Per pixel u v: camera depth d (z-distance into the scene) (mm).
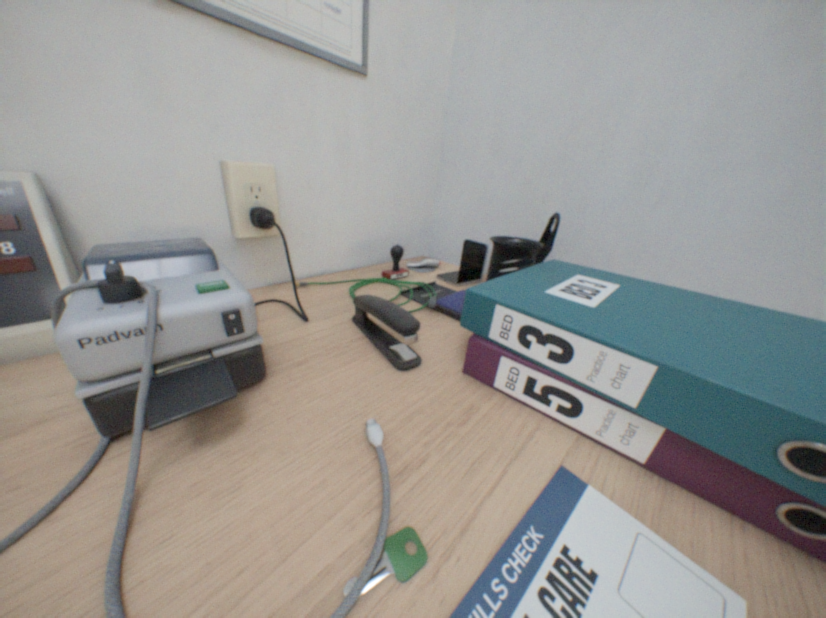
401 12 558
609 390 226
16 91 293
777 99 374
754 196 405
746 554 176
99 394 201
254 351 267
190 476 198
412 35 591
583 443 246
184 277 270
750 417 171
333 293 525
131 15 328
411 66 614
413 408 271
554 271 402
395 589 150
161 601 140
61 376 280
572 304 287
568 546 172
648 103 461
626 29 460
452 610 144
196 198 427
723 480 196
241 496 188
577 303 291
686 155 444
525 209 640
